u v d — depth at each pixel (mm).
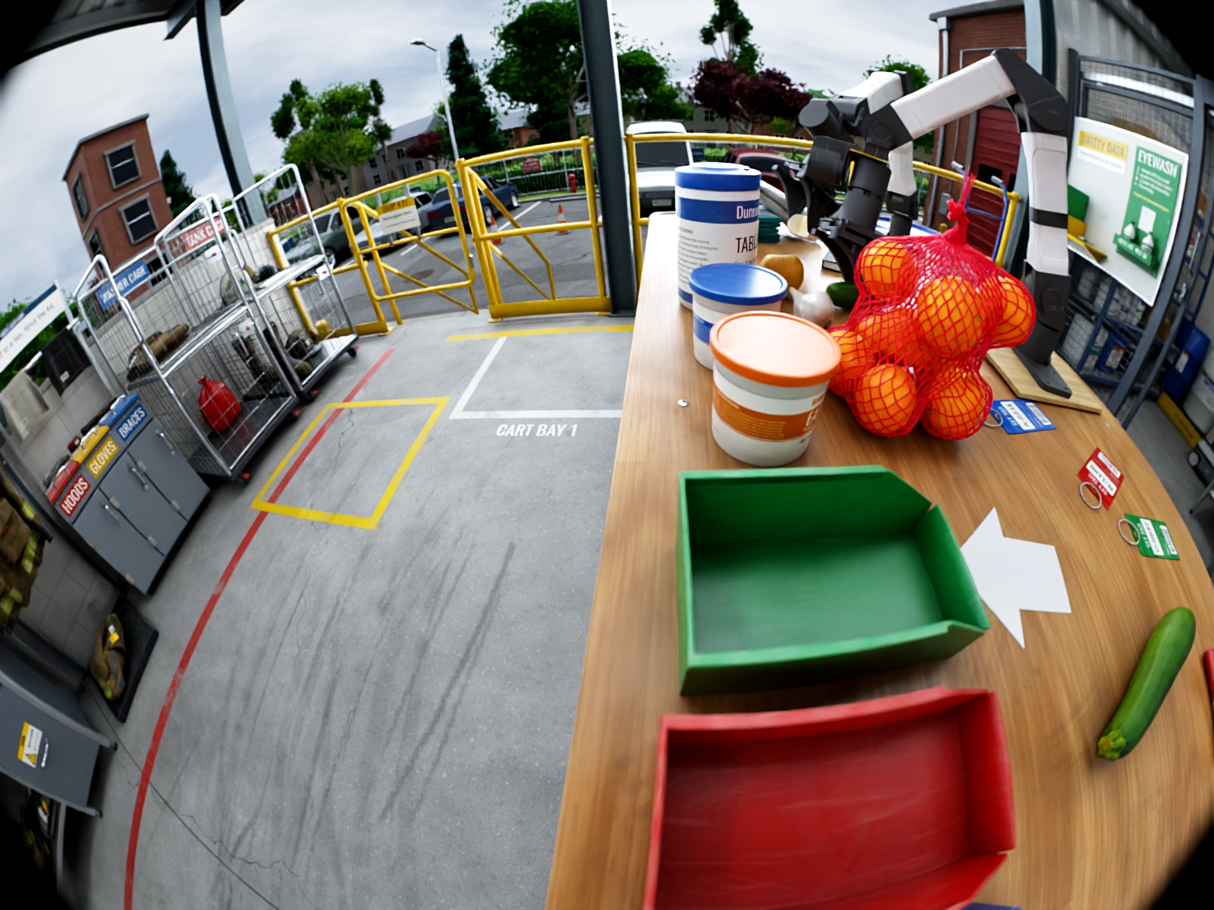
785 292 362
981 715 131
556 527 1352
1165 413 1262
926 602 211
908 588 222
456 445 1711
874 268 299
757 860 125
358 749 807
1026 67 148
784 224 859
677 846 138
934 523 226
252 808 586
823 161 427
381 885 517
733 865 125
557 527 1352
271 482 1658
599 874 131
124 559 958
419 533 1374
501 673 995
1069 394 323
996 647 176
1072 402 322
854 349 331
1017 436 309
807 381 253
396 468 1641
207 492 1556
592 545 1288
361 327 2737
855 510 238
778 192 769
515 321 2570
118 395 1174
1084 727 102
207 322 1554
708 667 150
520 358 2196
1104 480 237
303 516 1472
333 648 1040
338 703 904
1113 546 185
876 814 127
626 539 287
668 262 705
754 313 322
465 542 1333
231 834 489
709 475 224
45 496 654
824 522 248
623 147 1786
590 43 1384
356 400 2106
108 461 918
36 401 554
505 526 1372
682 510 209
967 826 99
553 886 126
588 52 1422
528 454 1625
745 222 433
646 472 332
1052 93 145
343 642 1058
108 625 804
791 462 323
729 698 198
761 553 261
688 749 177
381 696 934
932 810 116
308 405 2160
